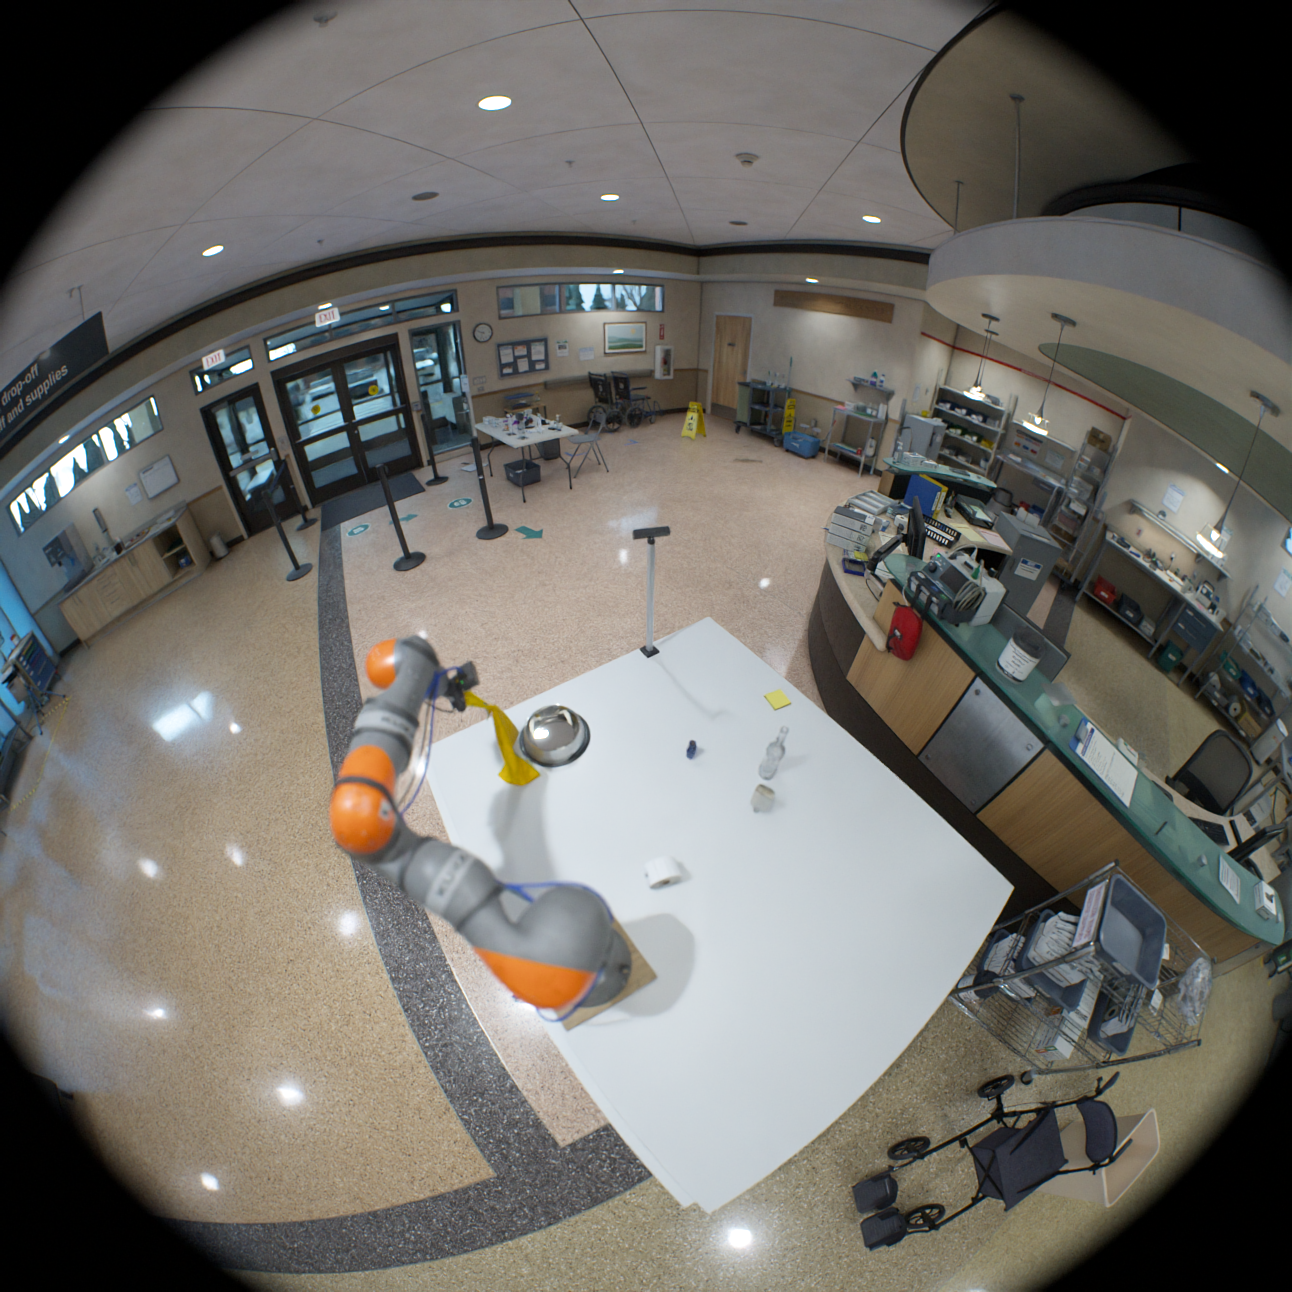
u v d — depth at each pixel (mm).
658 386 7392
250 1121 592
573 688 1603
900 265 3114
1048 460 4322
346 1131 748
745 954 931
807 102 843
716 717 1508
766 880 1080
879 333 4482
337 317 3510
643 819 1226
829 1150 824
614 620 3020
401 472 5744
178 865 1405
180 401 2815
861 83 569
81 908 874
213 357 2711
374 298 3804
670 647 1771
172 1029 732
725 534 3984
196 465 3454
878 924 954
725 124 1220
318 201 1328
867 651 1938
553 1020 669
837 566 2189
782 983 866
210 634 2949
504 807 1240
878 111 747
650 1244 567
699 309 6696
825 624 2458
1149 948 517
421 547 3877
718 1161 532
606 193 2577
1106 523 3109
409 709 817
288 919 1395
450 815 1210
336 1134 721
